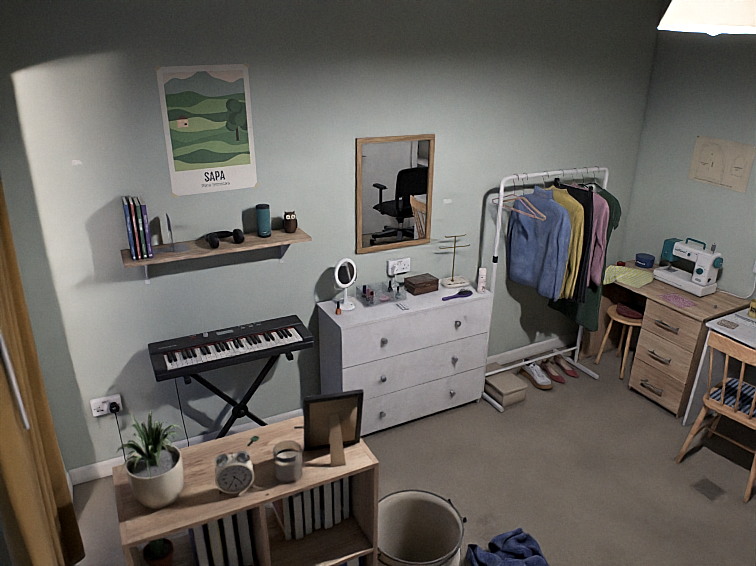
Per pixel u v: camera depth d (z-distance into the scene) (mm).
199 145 2637
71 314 2632
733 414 2831
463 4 3012
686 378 3424
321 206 3049
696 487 2966
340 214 3120
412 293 3354
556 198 3451
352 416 1618
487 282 3824
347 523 1834
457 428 3453
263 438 1705
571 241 3396
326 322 3161
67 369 2712
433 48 3023
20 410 945
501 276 3866
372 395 3234
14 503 927
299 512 1729
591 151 3852
